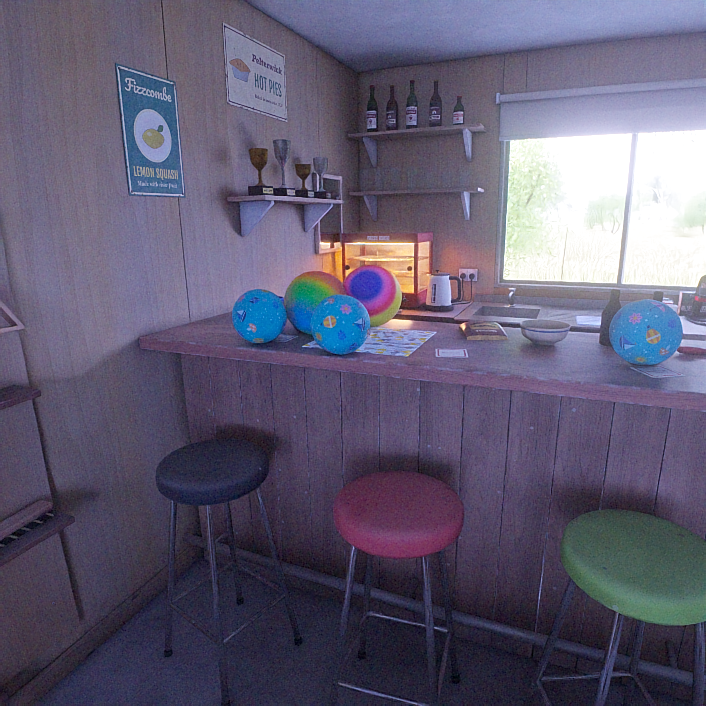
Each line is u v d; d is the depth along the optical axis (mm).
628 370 1294
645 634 1473
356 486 1354
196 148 1965
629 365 1337
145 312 1805
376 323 1821
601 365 1342
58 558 1532
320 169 2659
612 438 1376
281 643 1738
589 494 1440
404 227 3403
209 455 1547
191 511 2134
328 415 1736
